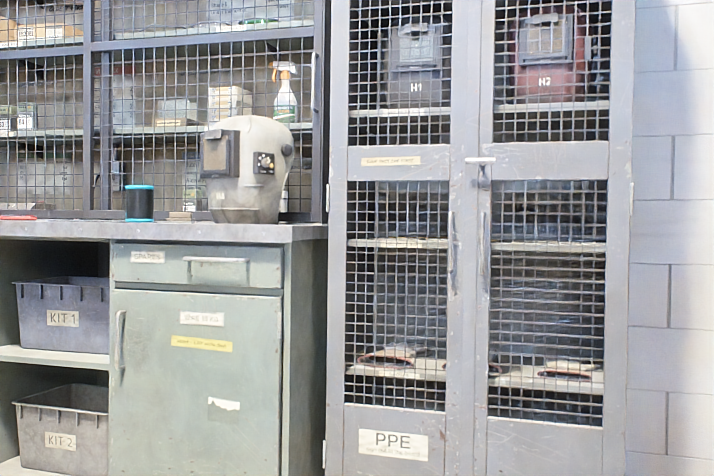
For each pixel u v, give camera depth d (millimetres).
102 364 2036
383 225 2407
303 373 1955
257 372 1856
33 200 2852
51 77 2816
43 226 2017
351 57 2107
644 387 2185
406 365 2007
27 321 2231
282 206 2301
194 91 2625
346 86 1957
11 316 2323
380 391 2420
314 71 2044
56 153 2814
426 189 2360
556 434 1804
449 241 1839
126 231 1935
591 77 2199
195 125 2453
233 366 1877
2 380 2292
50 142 2698
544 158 1801
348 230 2113
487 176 1845
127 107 2712
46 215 2415
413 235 2376
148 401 1957
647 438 2184
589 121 2014
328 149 2130
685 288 2146
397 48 1921
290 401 1862
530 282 2264
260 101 2546
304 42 2387
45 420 2204
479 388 1861
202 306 1902
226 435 1886
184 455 1926
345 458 1976
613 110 1750
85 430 2154
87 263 2694
